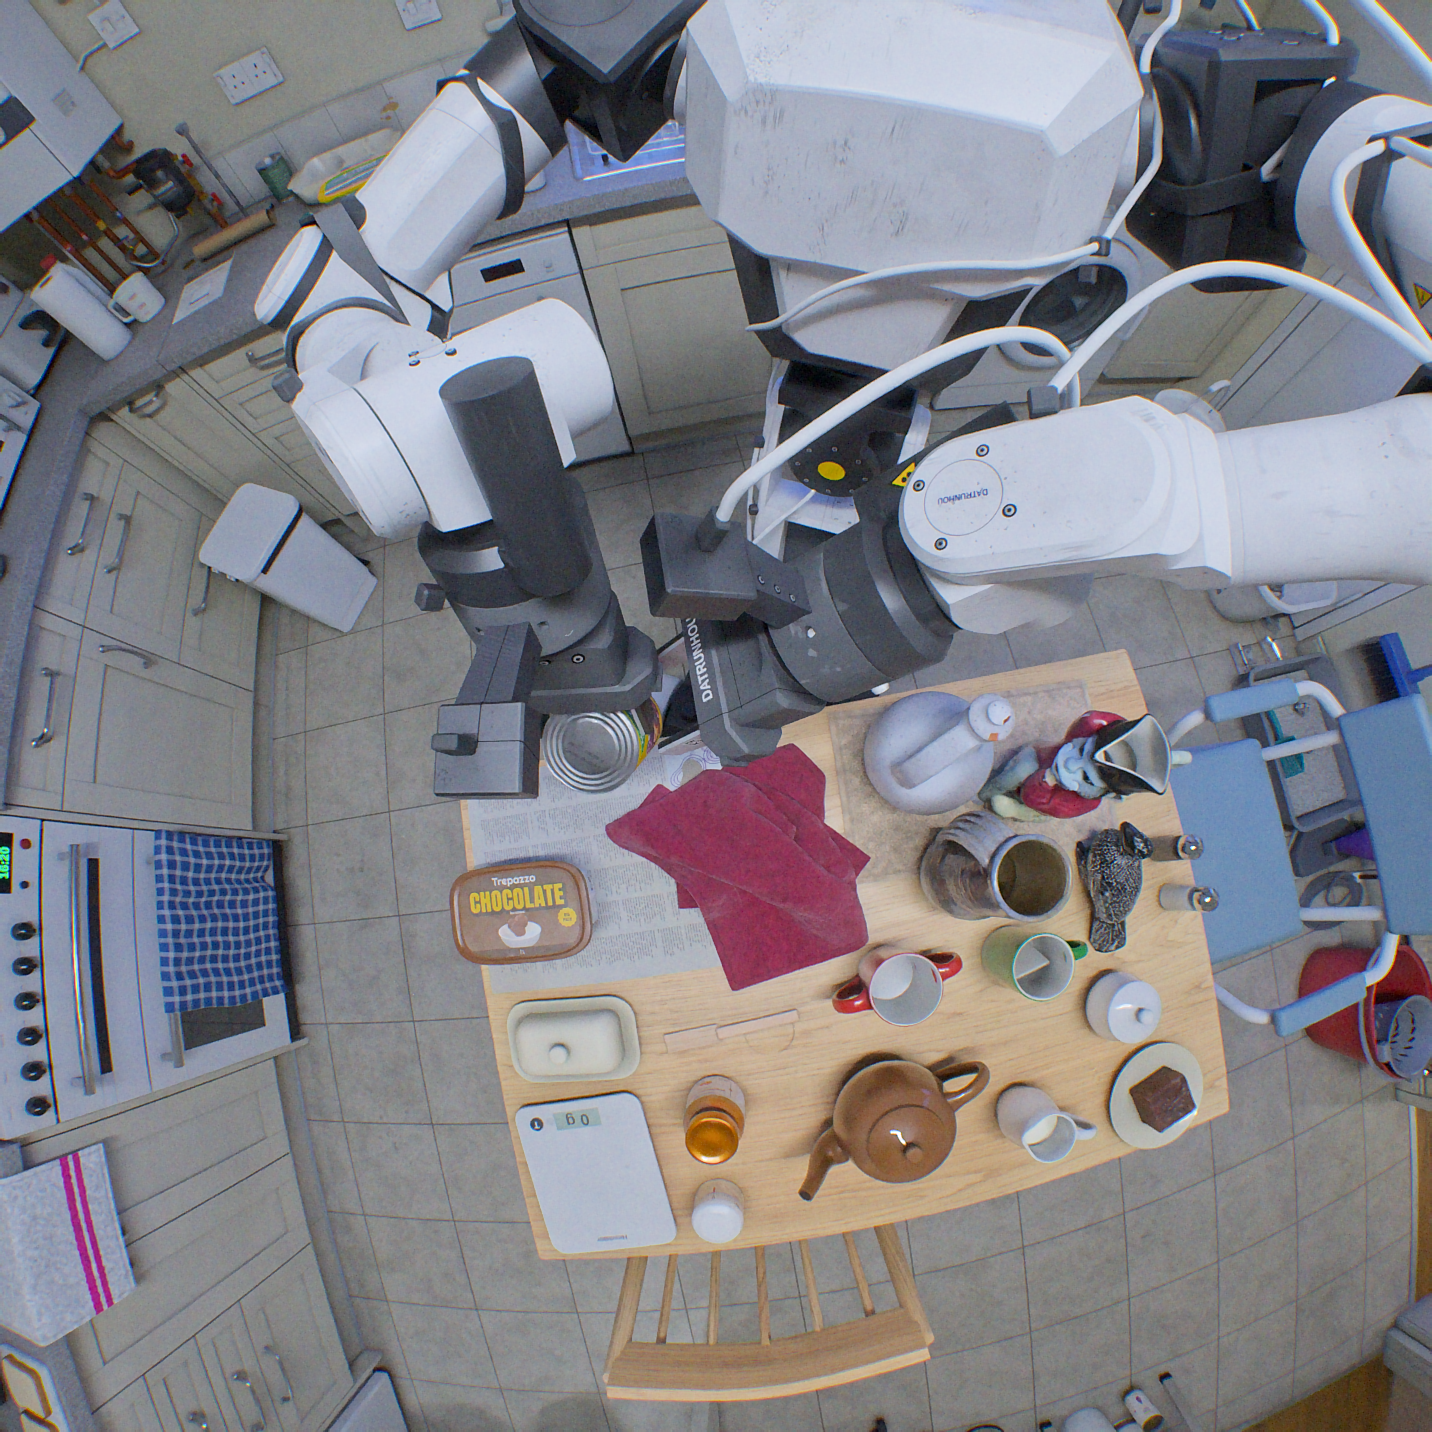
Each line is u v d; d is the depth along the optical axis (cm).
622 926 70.3
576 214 88.9
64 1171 62.1
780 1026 65.5
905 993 63.8
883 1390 102.4
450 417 17.6
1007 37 17.2
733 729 34.4
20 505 87.0
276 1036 127.2
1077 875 65.7
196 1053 101.5
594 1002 67.0
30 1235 51.5
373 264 31.0
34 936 73.9
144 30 58.6
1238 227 21.7
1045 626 28.5
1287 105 15.0
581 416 23.3
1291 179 15.9
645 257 104.0
